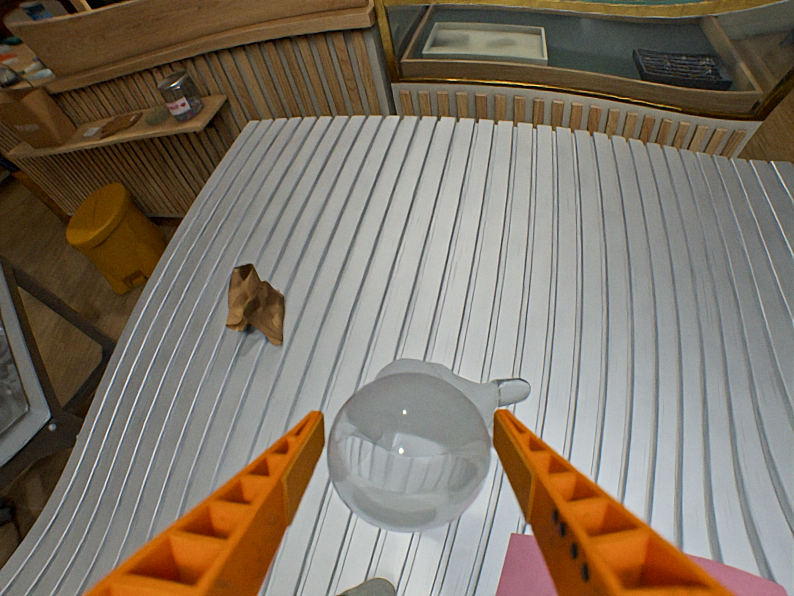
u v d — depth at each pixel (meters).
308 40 0.906
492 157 0.751
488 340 0.565
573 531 0.067
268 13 0.858
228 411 0.560
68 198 1.889
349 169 0.779
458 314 0.580
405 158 0.781
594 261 0.584
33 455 0.595
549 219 0.639
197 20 0.894
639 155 0.685
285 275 0.670
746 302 0.494
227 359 0.606
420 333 0.575
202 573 0.066
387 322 0.593
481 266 0.615
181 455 0.533
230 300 0.615
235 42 0.905
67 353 1.625
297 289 0.651
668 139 0.849
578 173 0.685
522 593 0.375
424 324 0.581
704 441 0.424
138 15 0.895
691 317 0.504
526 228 0.637
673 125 0.810
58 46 1.035
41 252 2.123
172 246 0.764
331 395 0.549
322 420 0.148
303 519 0.466
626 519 0.068
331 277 0.652
